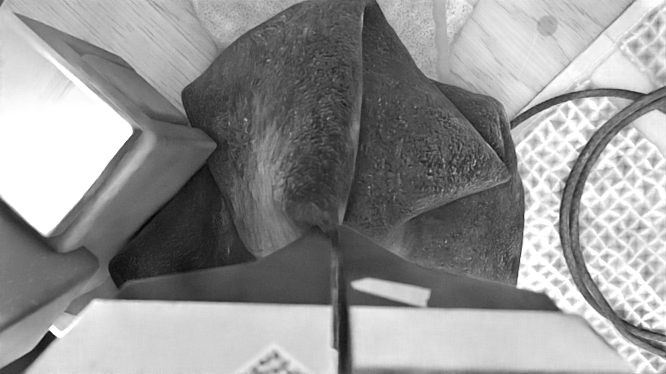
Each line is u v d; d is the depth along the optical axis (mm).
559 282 191
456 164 150
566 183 182
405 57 153
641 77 176
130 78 149
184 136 143
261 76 146
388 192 149
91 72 124
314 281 65
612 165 182
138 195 141
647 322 191
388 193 149
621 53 175
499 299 61
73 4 191
